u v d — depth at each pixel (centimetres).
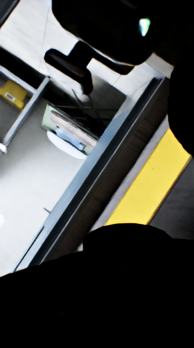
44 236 446.5
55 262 11.0
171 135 366.3
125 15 23.8
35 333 6.5
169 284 6.5
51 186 724.0
